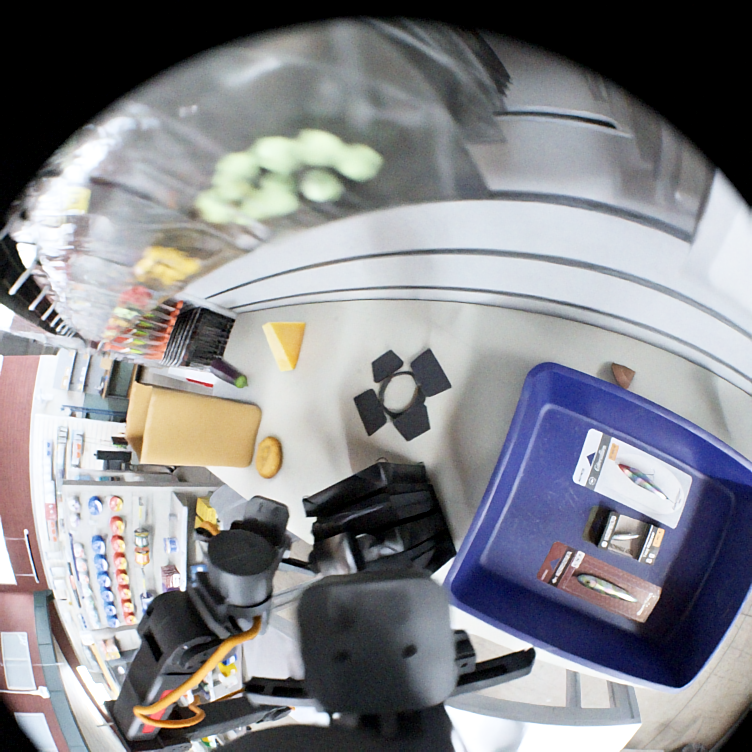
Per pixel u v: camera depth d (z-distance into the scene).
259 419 0.606
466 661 0.123
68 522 0.896
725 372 0.161
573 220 0.143
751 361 0.100
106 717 3.591
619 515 0.253
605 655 0.190
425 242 0.266
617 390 0.196
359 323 0.485
